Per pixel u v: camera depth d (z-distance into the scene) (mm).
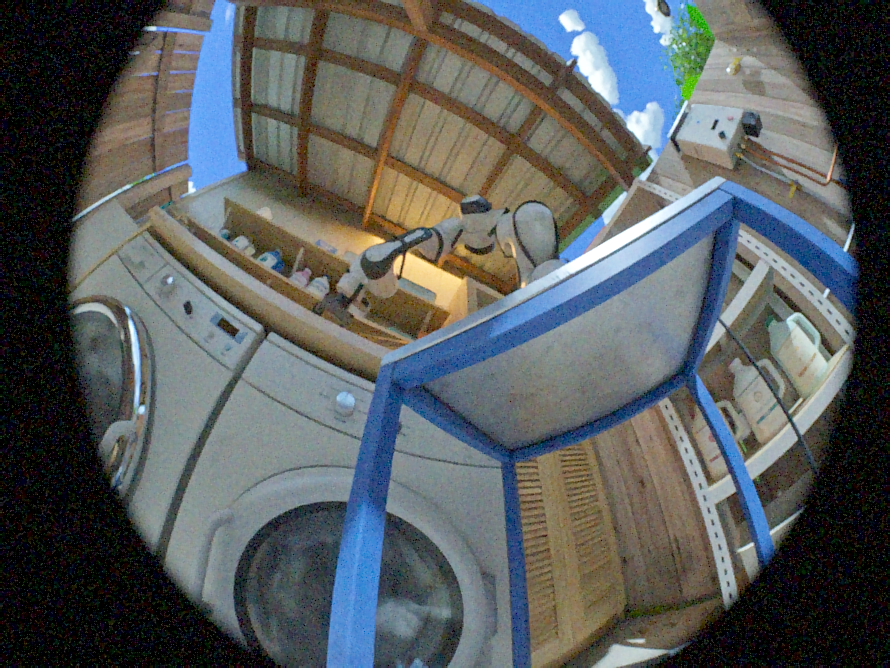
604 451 834
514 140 1325
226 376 246
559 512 558
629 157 1215
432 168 1695
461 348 190
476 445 317
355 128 1467
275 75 1026
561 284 175
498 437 354
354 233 1929
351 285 630
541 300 177
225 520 86
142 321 138
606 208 1650
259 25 642
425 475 348
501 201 1828
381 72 1114
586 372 252
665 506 418
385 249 607
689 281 177
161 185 539
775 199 290
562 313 166
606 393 290
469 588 176
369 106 1353
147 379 103
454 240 786
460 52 866
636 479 605
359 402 388
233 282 343
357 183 1860
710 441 311
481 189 1687
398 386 217
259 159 1632
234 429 204
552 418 321
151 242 207
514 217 492
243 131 1230
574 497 632
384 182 1834
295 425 284
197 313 256
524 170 1589
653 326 213
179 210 768
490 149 1522
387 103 1317
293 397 313
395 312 1415
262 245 1125
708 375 518
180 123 525
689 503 337
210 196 1081
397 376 210
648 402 301
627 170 1111
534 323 171
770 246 329
